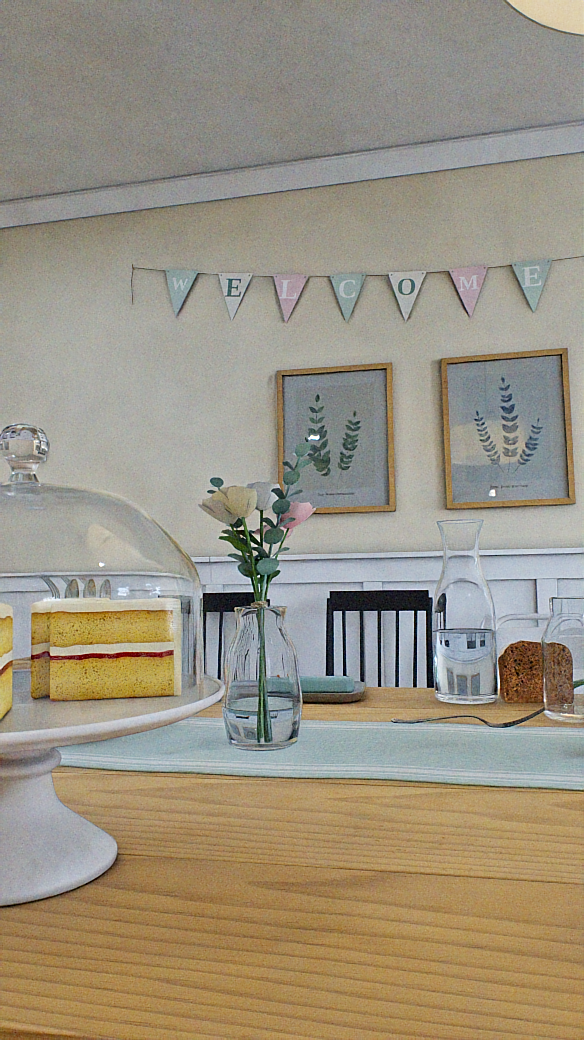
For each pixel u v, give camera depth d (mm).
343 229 2904
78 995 337
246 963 361
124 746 826
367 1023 311
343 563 2797
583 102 2571
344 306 2867
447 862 482
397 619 2652
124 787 668
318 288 2909
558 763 718
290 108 2572
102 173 2962
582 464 2655
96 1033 308
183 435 2986
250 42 2250
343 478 2825
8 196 3126
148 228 3083
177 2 2088
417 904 422
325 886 448
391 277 2835
